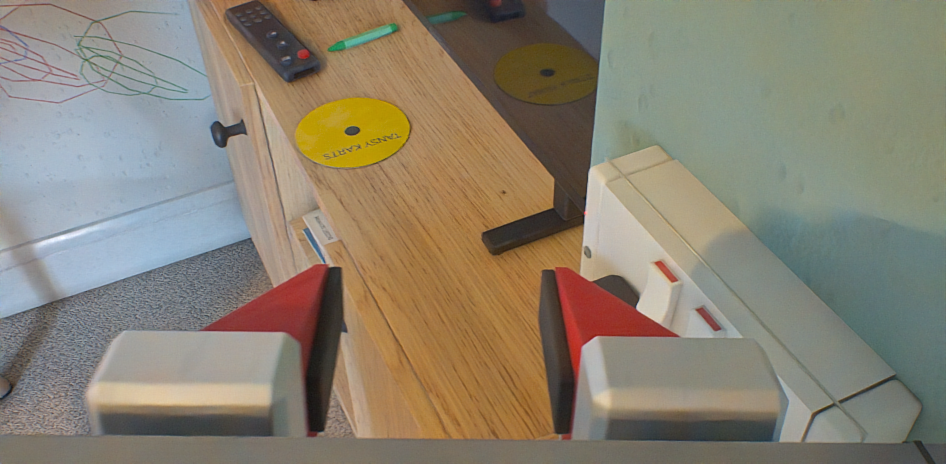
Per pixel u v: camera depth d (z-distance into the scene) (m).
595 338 0.104
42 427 1.308
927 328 0.274
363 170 0.913
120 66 1.296
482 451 0.088
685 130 0.359
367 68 1.042
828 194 0.295
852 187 0.284
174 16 1.285
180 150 1.424
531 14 0.749
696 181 0.361
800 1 0.279
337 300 0.133
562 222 0.830
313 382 0.116
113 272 1.497
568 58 0.715
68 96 1.291
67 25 1.228
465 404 0.709
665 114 0.368
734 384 0.097
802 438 0.293
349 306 0.816
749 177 0.331
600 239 0.381
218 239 1.548
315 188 0.896
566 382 0.117
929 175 0.255
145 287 1.499
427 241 0.839
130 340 0.101
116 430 0.096
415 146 0.939
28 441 0.087
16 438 0.088
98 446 0.087
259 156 1.101
